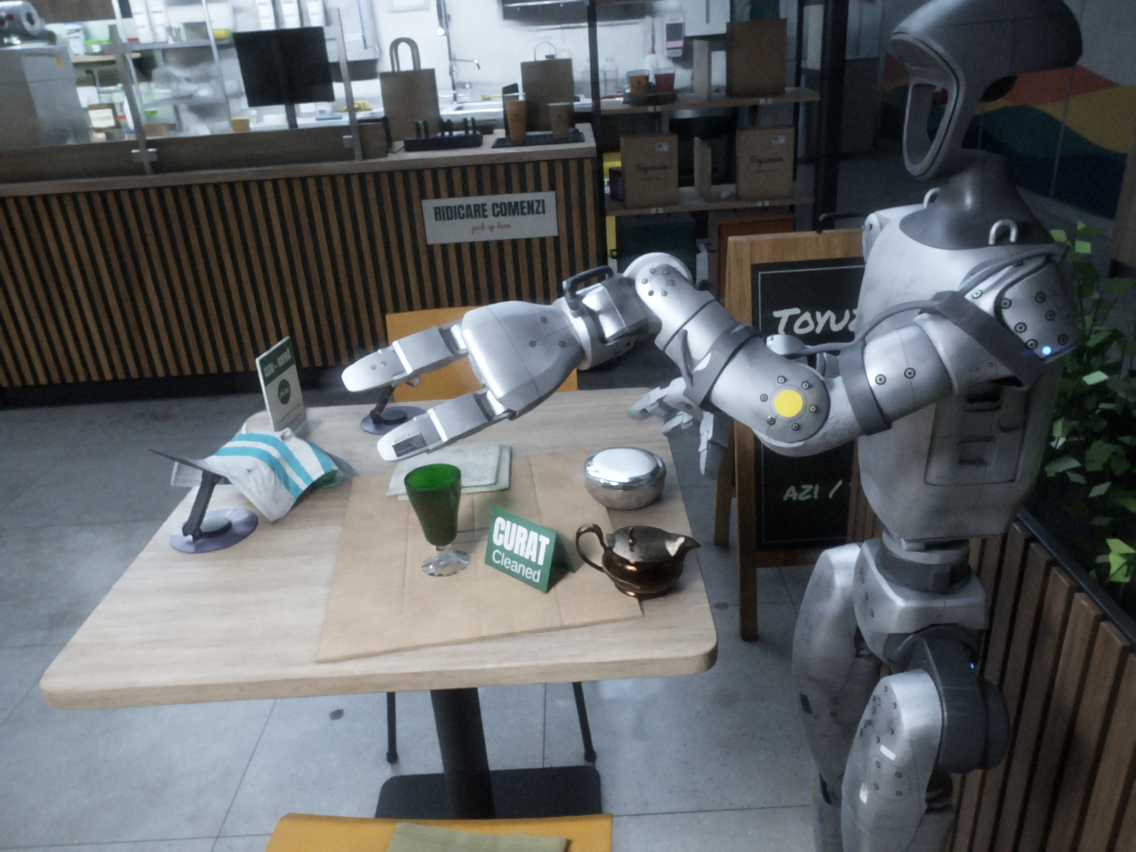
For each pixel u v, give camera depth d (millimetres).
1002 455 759
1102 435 1145
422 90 3697
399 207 3302
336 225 3329
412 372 630
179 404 3561
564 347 662
